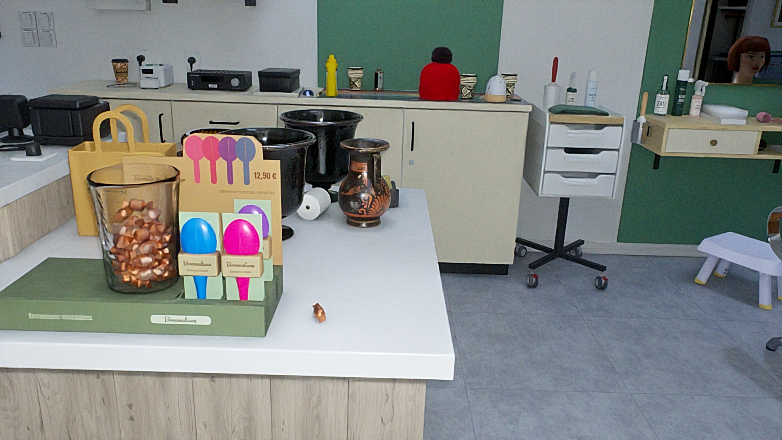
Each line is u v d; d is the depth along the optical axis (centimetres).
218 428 153.1
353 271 136.7
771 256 295.6
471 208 306.2
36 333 107.0
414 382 148.9
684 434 203.7
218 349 104.3
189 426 153.0
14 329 107.6
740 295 309.2
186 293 110.6
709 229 351.7
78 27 320.2
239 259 105.9
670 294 307.6
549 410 213.6
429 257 146.0
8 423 152.8
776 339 255.4
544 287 310.6
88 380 148.9
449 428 202.6
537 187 300.7
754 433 205.5
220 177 118.1
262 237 107.3
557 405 216.5
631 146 338.3
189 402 150.8
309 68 326.3
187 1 316.1
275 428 153.1
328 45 320.7
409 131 294.3
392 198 181.1
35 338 105.4
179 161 117.1
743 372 241.1
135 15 318.3
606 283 306.7
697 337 266.6
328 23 317.3
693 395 225.1
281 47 323.0
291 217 170.7
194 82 300.0
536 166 304.0
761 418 213.5
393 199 181.2
